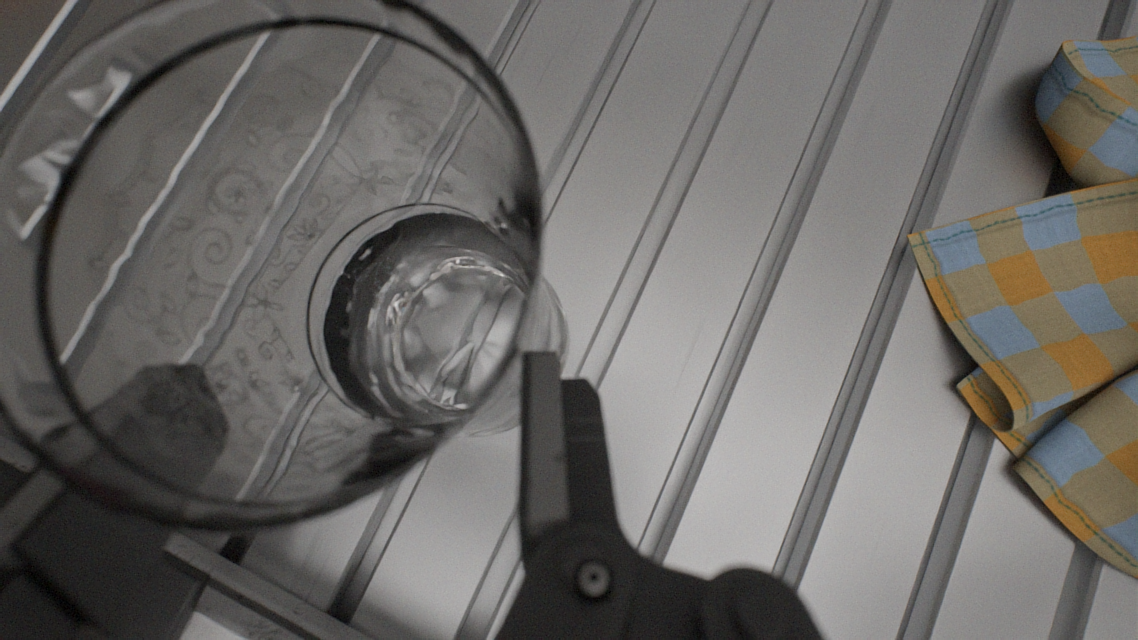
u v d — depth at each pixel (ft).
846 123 0.702
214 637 0.519
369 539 0.653
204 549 0.620
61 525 0.223
